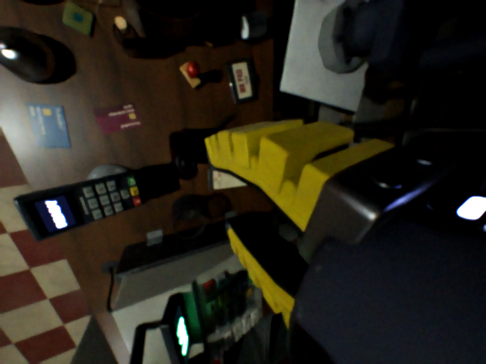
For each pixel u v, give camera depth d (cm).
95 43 33.3
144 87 38.2
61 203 27.6
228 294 44.4
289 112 159.3
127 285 35.7
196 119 44.3
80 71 33.6
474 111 99.0
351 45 43.3
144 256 42.1
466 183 105.6
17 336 124.9
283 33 136.5
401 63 35.6
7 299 116.1
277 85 80.7
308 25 44.5
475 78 80.4
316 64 48.6
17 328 123.4
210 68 42.2
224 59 42.8
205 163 48.6
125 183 33.8
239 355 110.0
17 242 109.4
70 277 127.3
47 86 32.4
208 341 44.1
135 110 38.6
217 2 38.9
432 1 29.4
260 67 46.8
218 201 53.7
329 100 54.1
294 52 45.1
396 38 33.2
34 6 29.2
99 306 48.6
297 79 47.7
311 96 51.1
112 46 34.3
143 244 46.4
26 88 31.5
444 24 87.3
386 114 139.0
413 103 97.8
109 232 44.0
